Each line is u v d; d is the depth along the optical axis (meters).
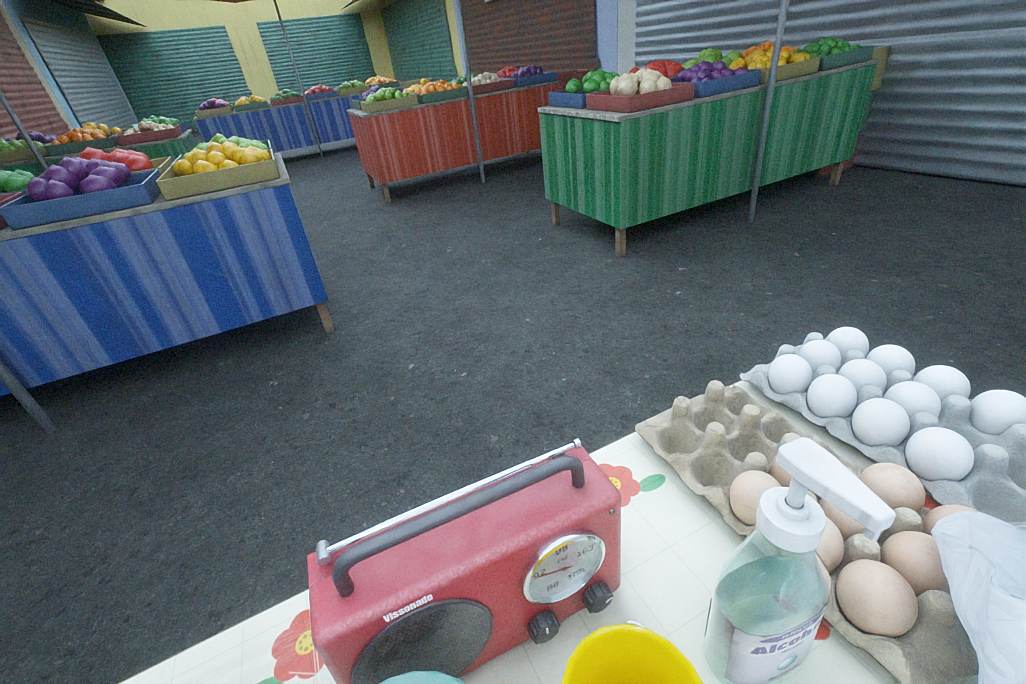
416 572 0.303
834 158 3.055
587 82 2.634
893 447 0.457
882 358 0.529
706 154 2.574
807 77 2.667
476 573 0.306
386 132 3.964
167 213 1.795
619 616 0.383
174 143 4.021
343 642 0.282
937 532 0.319
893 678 0.331
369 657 0.296
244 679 0.378
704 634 0.365
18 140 4.009
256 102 6.409
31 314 1.748
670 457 0.487
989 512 0.421
